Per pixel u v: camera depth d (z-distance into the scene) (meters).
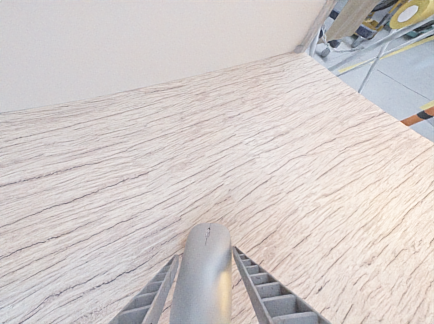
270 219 0.227
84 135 0.258
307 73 0.430
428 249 0.236
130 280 0.178
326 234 0.227
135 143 0.262
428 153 0.328
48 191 0.212
